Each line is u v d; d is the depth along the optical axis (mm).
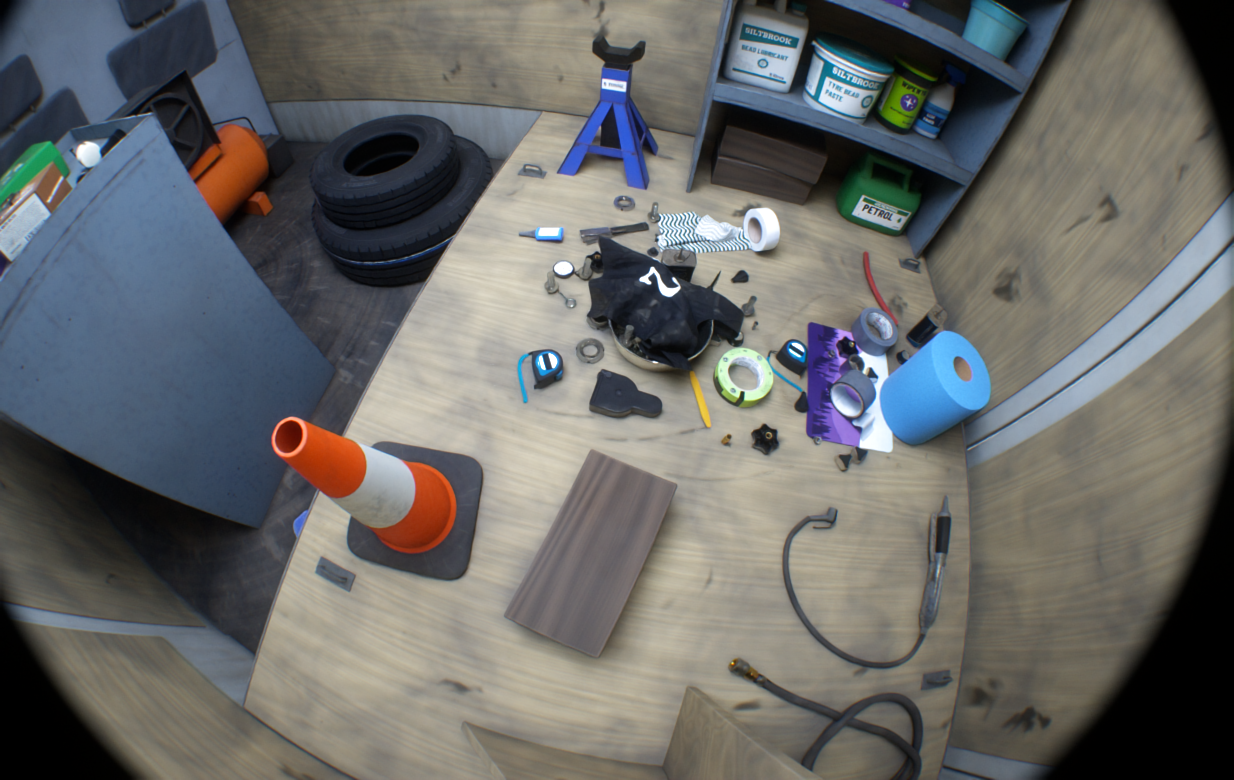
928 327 843
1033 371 601
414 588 589
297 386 941
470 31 1229
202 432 634
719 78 997
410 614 561
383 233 1149
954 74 789
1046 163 591
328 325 1186
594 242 1052
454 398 804
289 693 426
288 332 881
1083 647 223
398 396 798
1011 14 484
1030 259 655
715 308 856
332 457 384
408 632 541
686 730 419
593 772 372
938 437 762
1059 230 558
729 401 813
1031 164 646
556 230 1039
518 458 742
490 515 678
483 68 1344
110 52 706
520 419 786
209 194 1157
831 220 1166
